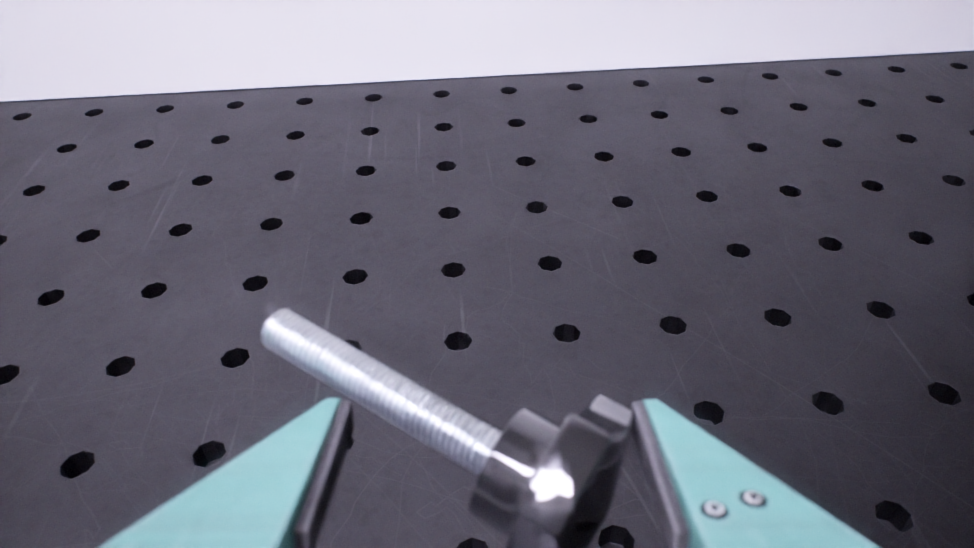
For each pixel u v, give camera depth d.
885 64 0.549
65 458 0.275
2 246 0.383
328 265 0.366
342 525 0.251
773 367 0.306
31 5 0.482
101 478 0.267
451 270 0.369
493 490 0.106
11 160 0.456
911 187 0.414
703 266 0.360
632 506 0.255
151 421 0.288
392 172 0.436
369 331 0.327
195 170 0.442
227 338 0.325
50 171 0.444
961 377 0.300
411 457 0.273
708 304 0.338
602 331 0.325
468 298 0.344
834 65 0.549
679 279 0.352
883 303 0.337
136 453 0.276
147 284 0.356
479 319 0.332
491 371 0.307
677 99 0.508
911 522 0.249
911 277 0.351
